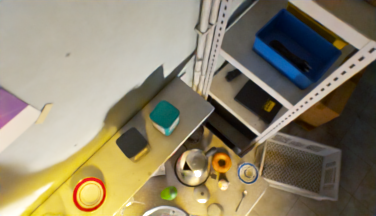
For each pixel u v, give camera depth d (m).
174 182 1.401
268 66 1.074
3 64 0.415
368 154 2.412
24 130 0.561
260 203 2.242
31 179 0.731
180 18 0.769
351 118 2.523
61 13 0.435
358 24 0.621
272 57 1.027
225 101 1.490
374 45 0.608
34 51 0.445
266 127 1.446
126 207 1.352
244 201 1.380
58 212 0.885
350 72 0.711
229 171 1.429
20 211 0.813
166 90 1.044
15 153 0.595
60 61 0.508
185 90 1.046
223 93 1.506
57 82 0.543
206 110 1.021
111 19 0.540
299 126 2.480
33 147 0.634
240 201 1.371
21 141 0.582
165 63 0.906
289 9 1.078
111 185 0.919
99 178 0.925
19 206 0.785
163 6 0.657
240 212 1.361
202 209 1.360
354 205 2.260
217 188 1.397
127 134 0.864
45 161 0.724
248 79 1.540
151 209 1.353
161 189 1.387
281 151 2.396
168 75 1.006
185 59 1.031
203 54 1.097
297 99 1.030
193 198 1.377
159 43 0.773
